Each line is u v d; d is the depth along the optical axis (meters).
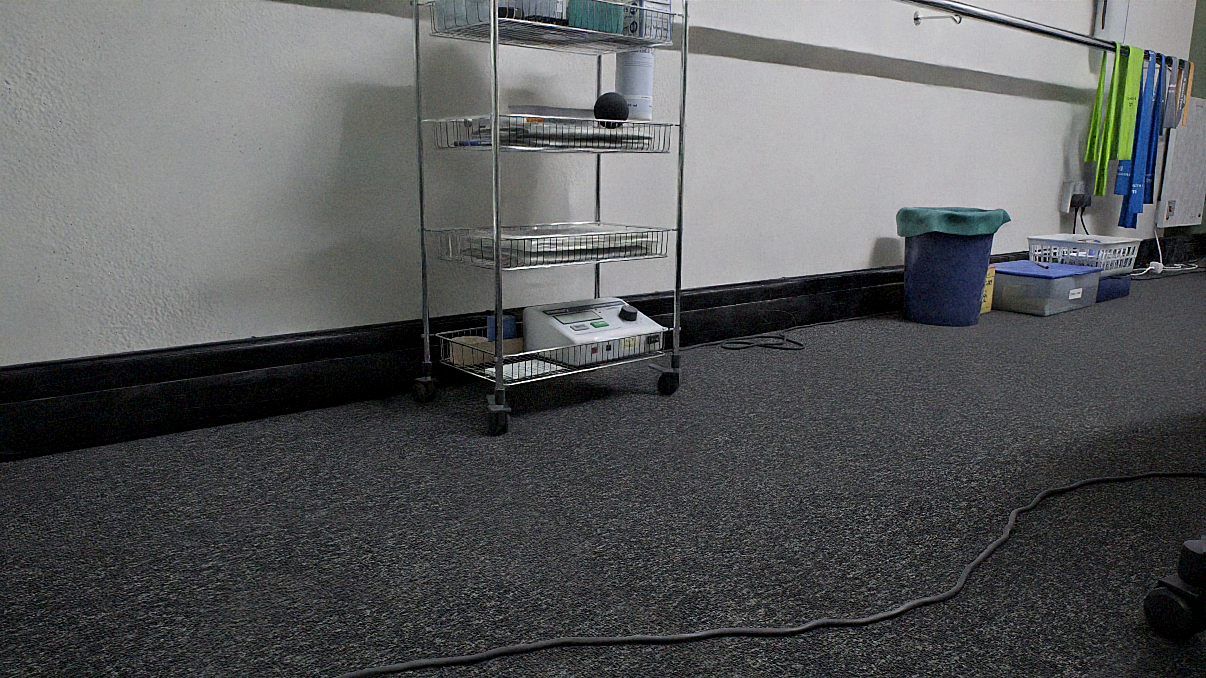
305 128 1.428
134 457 1.248
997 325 2.395
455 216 1.636
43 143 1.200
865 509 1.091
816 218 2.333
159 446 1.298
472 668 0.737
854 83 2.336
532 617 0.822
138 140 1.275
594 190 1.836
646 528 1.027
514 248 1.405
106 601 0.838
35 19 1.168
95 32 1.215
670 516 1.063
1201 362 1.957
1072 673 0.736
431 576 0.901
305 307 1.482
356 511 1.067
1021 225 3.095
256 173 1.391
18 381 1.207
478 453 1.287
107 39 1.226
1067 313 2.613
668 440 1.358
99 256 1.269
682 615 0.829
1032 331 2.312
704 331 2.088
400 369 1.586
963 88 2.689
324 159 1.458
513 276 1.743
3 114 1.164
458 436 1.366
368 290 1.550
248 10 1.340
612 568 0.924
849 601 0.858
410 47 1.519
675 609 0.840
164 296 1.336
